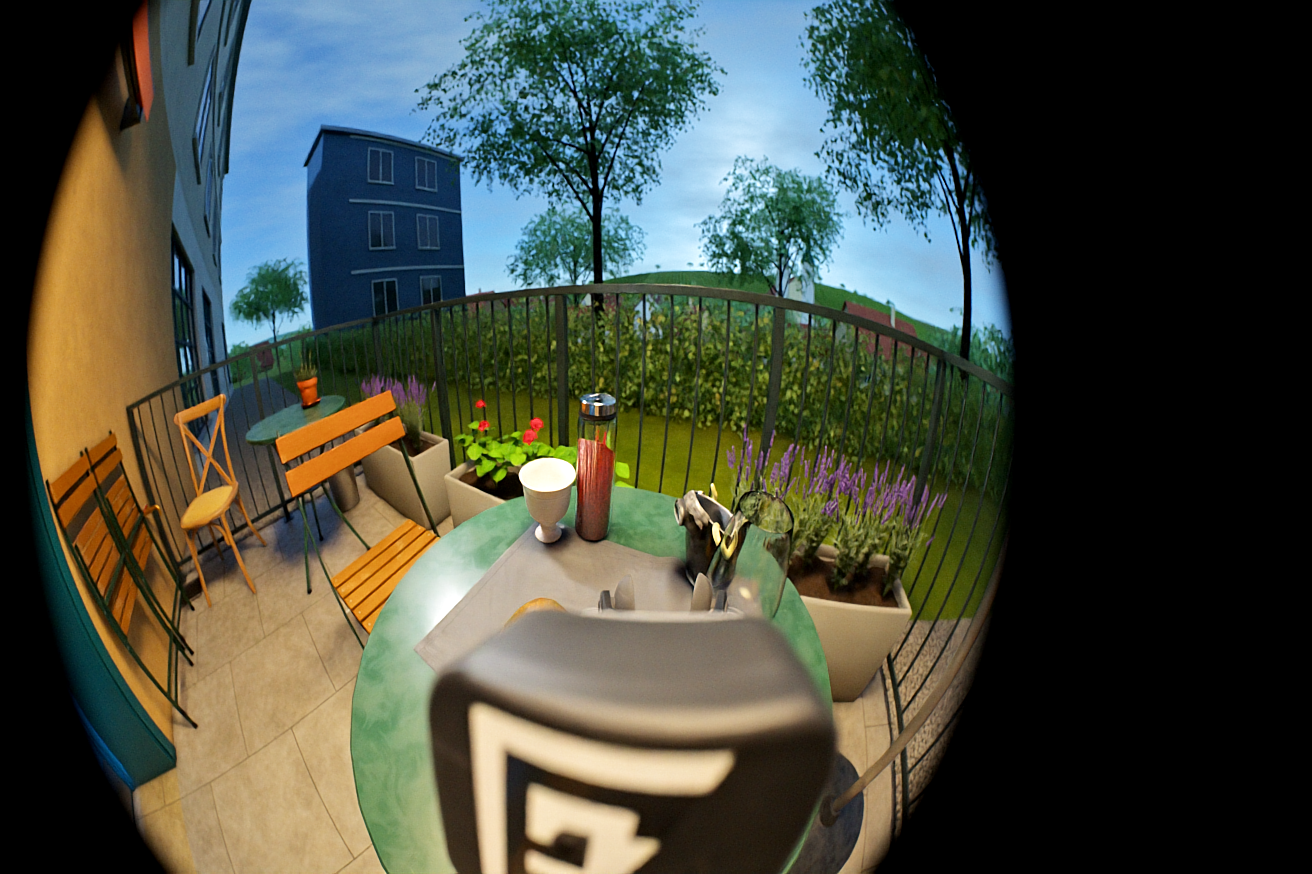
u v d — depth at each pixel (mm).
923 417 864
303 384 1245
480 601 344
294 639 922
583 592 344
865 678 290
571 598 338
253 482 2163
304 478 623
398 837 113
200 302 3344
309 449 654
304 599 1136
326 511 1835
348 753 590
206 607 852
